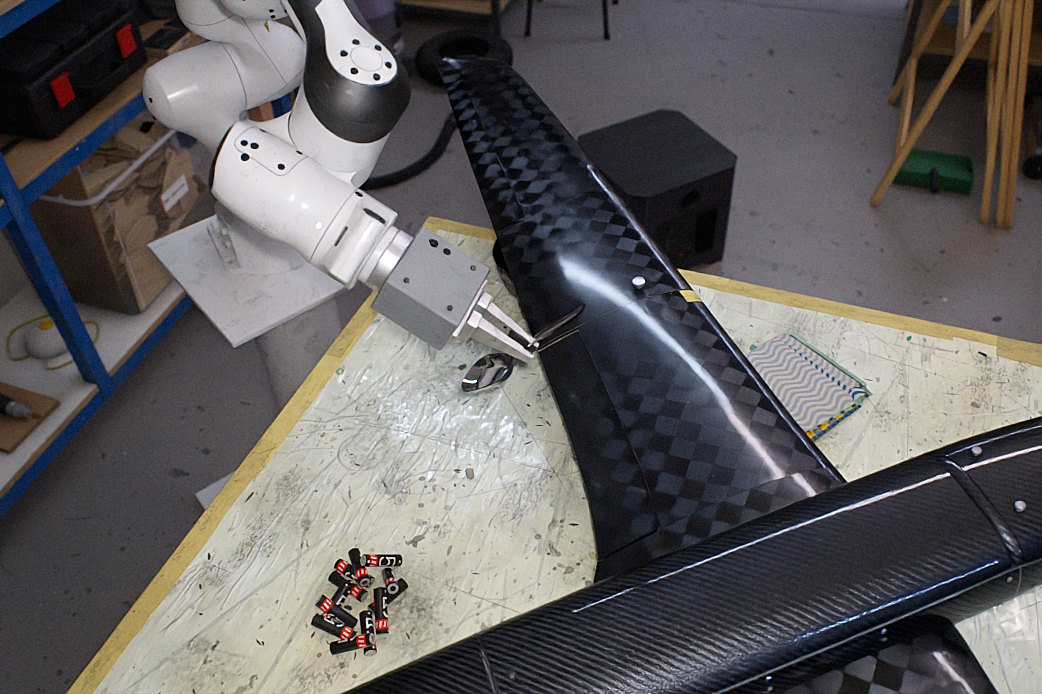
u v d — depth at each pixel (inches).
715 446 40.63
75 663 77.01
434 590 42.57
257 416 95.60
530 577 42.85
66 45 80.72
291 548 44.48
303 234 35.81
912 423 48.41
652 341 45.27
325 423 49.99
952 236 111.72
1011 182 108.28
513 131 58.92
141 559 83.92
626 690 31.93
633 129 107.41
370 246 34.22
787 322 54.11
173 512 87.46
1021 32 97.76
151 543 85.10
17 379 90.04
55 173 79.08
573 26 154.08
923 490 34.99
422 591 42.56
